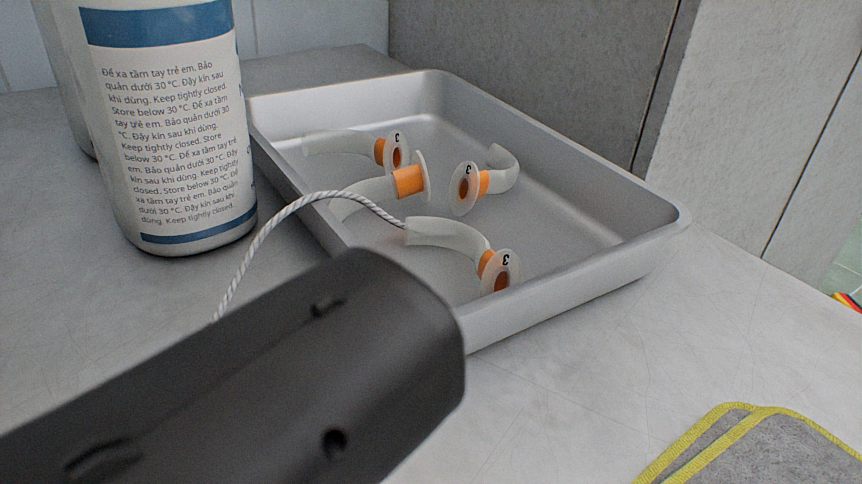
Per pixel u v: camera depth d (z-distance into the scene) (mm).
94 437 75
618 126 518
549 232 403
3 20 531
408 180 399
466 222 407
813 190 817
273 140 477
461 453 256
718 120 539
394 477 245
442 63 697
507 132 470
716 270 380
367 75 637
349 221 399
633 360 309
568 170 423
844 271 1968
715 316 342
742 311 348
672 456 254
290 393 84
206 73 303
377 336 92
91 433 79
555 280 289
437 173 462
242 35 663
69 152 455
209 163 329
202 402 82
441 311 98
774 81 567
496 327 297
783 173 712
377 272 102
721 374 305
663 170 525
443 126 535
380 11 751
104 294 326
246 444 78
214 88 311
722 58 486
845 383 305
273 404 82
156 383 85
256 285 340
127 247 362
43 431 80
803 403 292
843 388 302
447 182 451
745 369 309
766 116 597
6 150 452
